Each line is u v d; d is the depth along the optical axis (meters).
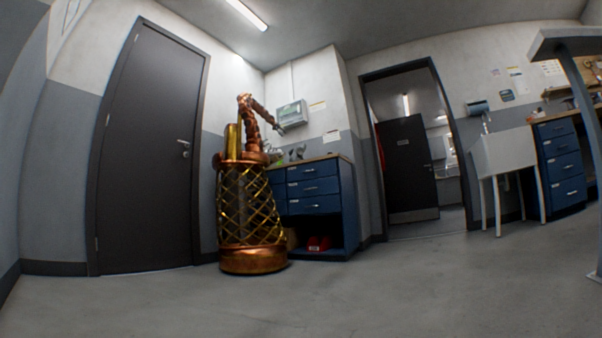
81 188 0.888
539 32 0.282
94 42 0.970
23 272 0.384
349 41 2.376
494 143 1.195
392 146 3.820
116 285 0.793
